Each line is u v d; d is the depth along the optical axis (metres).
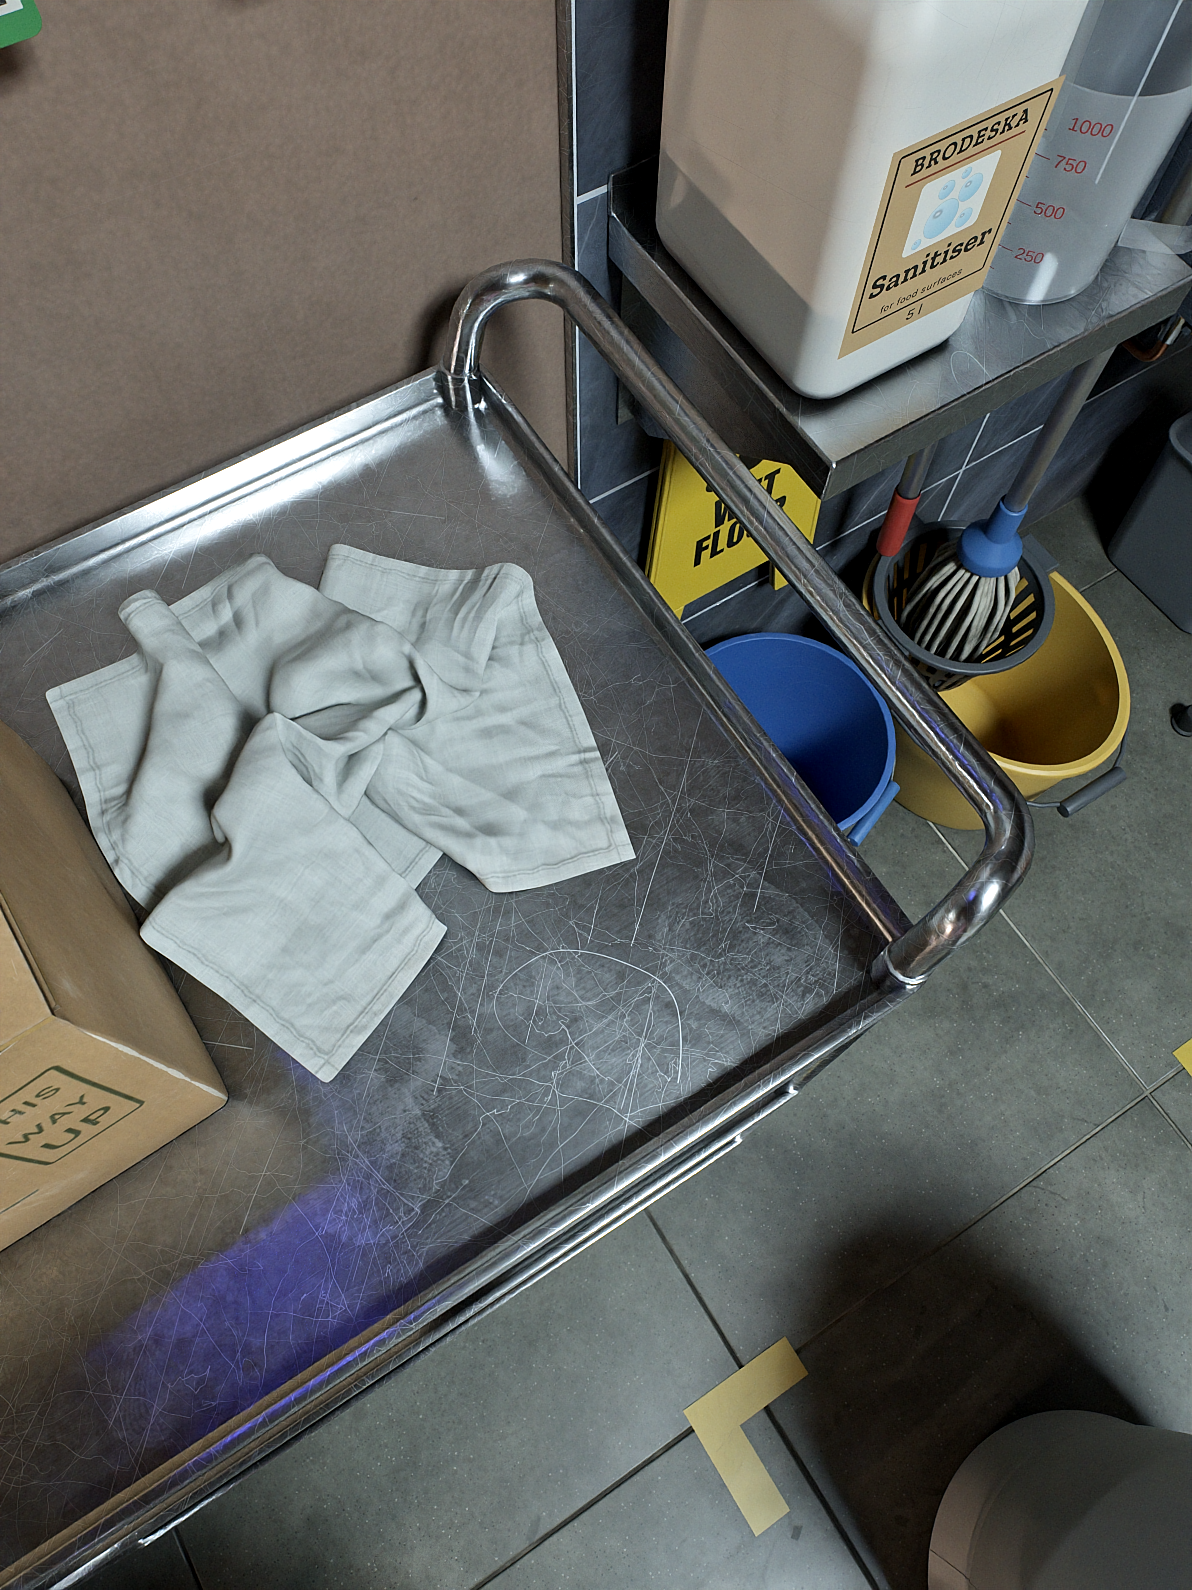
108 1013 0.418
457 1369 1.244
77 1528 0.470
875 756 1.318
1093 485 1.719
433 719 0.605
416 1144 0.533
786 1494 1.200
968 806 1.411
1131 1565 0.798
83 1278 0.509
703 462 0.591
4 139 0.505
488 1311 1.110
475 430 0.705
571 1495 1.198
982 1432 1.225
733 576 1.197
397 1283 0.509
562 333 0.808
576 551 0.669
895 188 0.529
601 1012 0.559
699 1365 1.248
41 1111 0.411
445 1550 1.177
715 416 0.795
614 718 0.625
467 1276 0.491
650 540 1.062
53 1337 0.499
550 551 0.669
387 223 0.652
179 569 0.661
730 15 0.540
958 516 1.509
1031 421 1.385
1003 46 0.491
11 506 0.666
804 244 0.579
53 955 0.396
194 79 0.529
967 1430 1.225
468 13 0.577
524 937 0.574
